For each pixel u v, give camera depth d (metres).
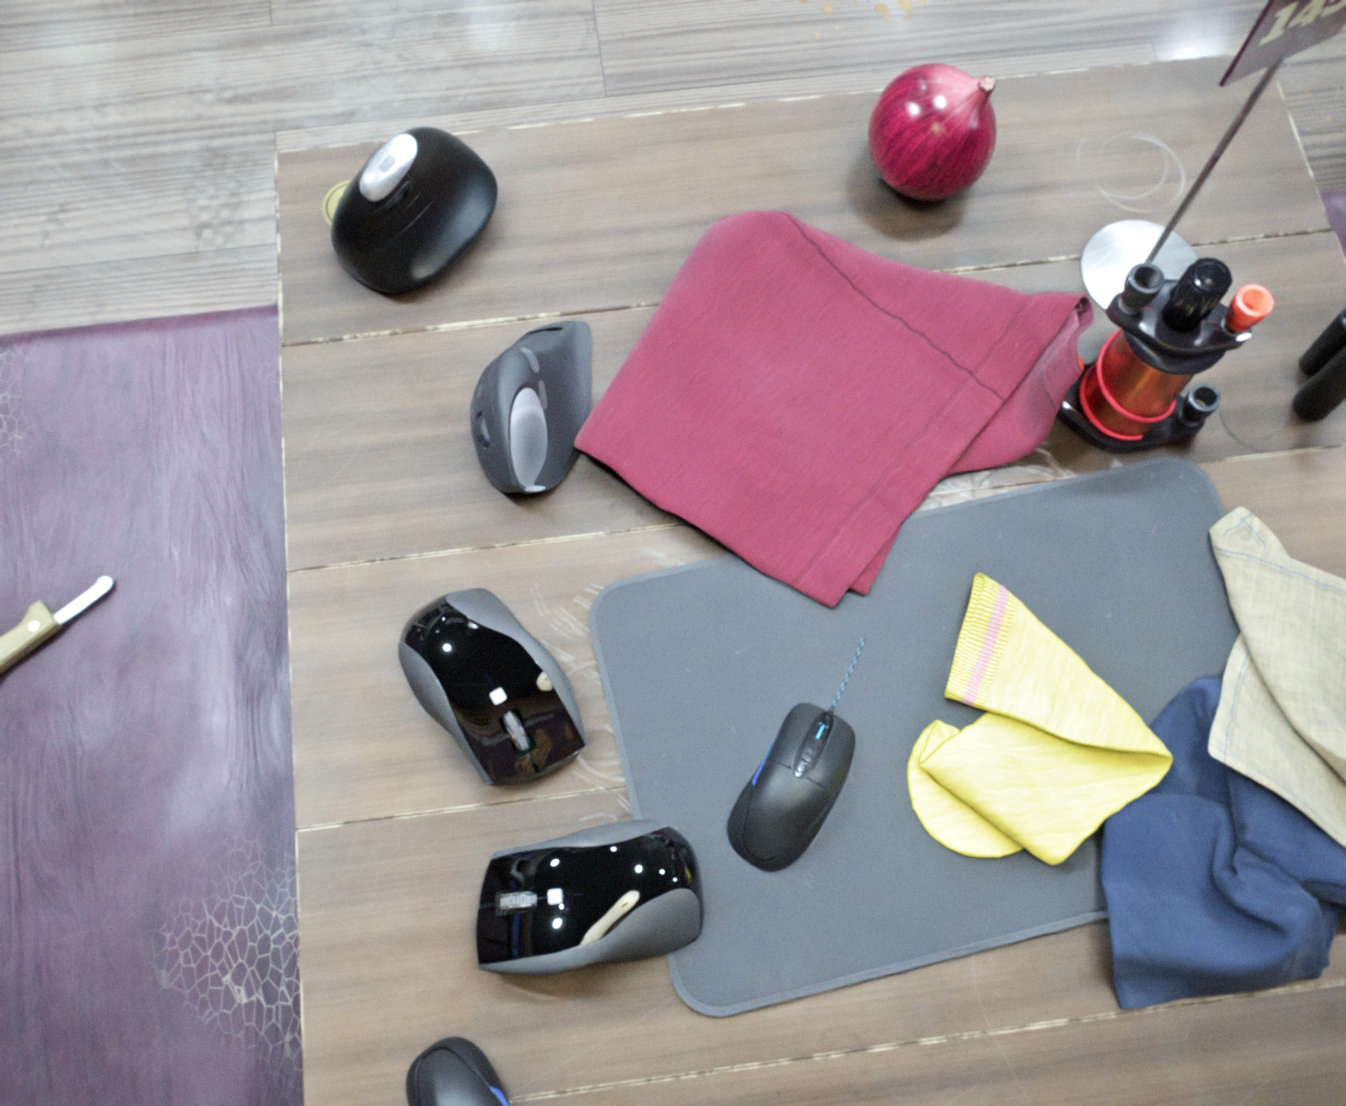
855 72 1.783
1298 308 0.790
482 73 1.778
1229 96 0.846
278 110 1.754
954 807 0.677
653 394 0.737
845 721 0.686
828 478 0.730
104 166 1.720
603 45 1.797
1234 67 0.605
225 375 1.095
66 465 1.065
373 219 0.742
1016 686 0.693
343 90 1.767
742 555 0.720
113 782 0.974
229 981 0.925
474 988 0.649
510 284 0.792
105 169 1.719
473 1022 0.643
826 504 0.727
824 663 0.706
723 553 0.732
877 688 0.702
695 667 0.705
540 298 0.789
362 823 0.677
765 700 0.699
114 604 1.023
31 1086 0.900
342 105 1.758
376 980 0.650
